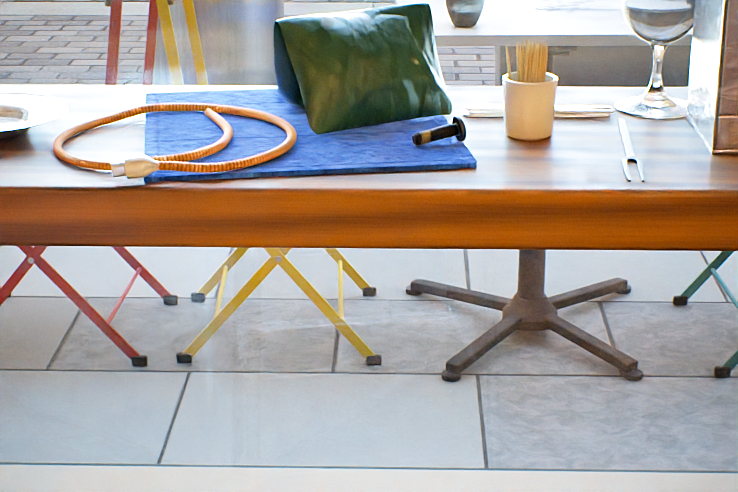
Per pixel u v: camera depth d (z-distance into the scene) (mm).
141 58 5858
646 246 1004
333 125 1107
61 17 6658
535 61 1093
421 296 3455
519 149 1086
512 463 2684
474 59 5817
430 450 2733
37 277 3581
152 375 3048
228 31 4165
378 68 1121
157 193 1002
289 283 3537
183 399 2941
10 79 5530
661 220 997
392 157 1053
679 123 1153
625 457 2704
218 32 4160
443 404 2914
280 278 3568
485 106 1178
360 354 3143
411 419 2853
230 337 3232
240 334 3247
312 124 1103
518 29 2762
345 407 2904
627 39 2720
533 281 3181
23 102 1168
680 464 2678
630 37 2719
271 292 3482
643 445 2748
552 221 1000
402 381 3016
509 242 1006
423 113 1146
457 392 2966
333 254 3417
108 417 2867
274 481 1722
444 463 2685
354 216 1003
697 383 3001
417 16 1156
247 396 2952
